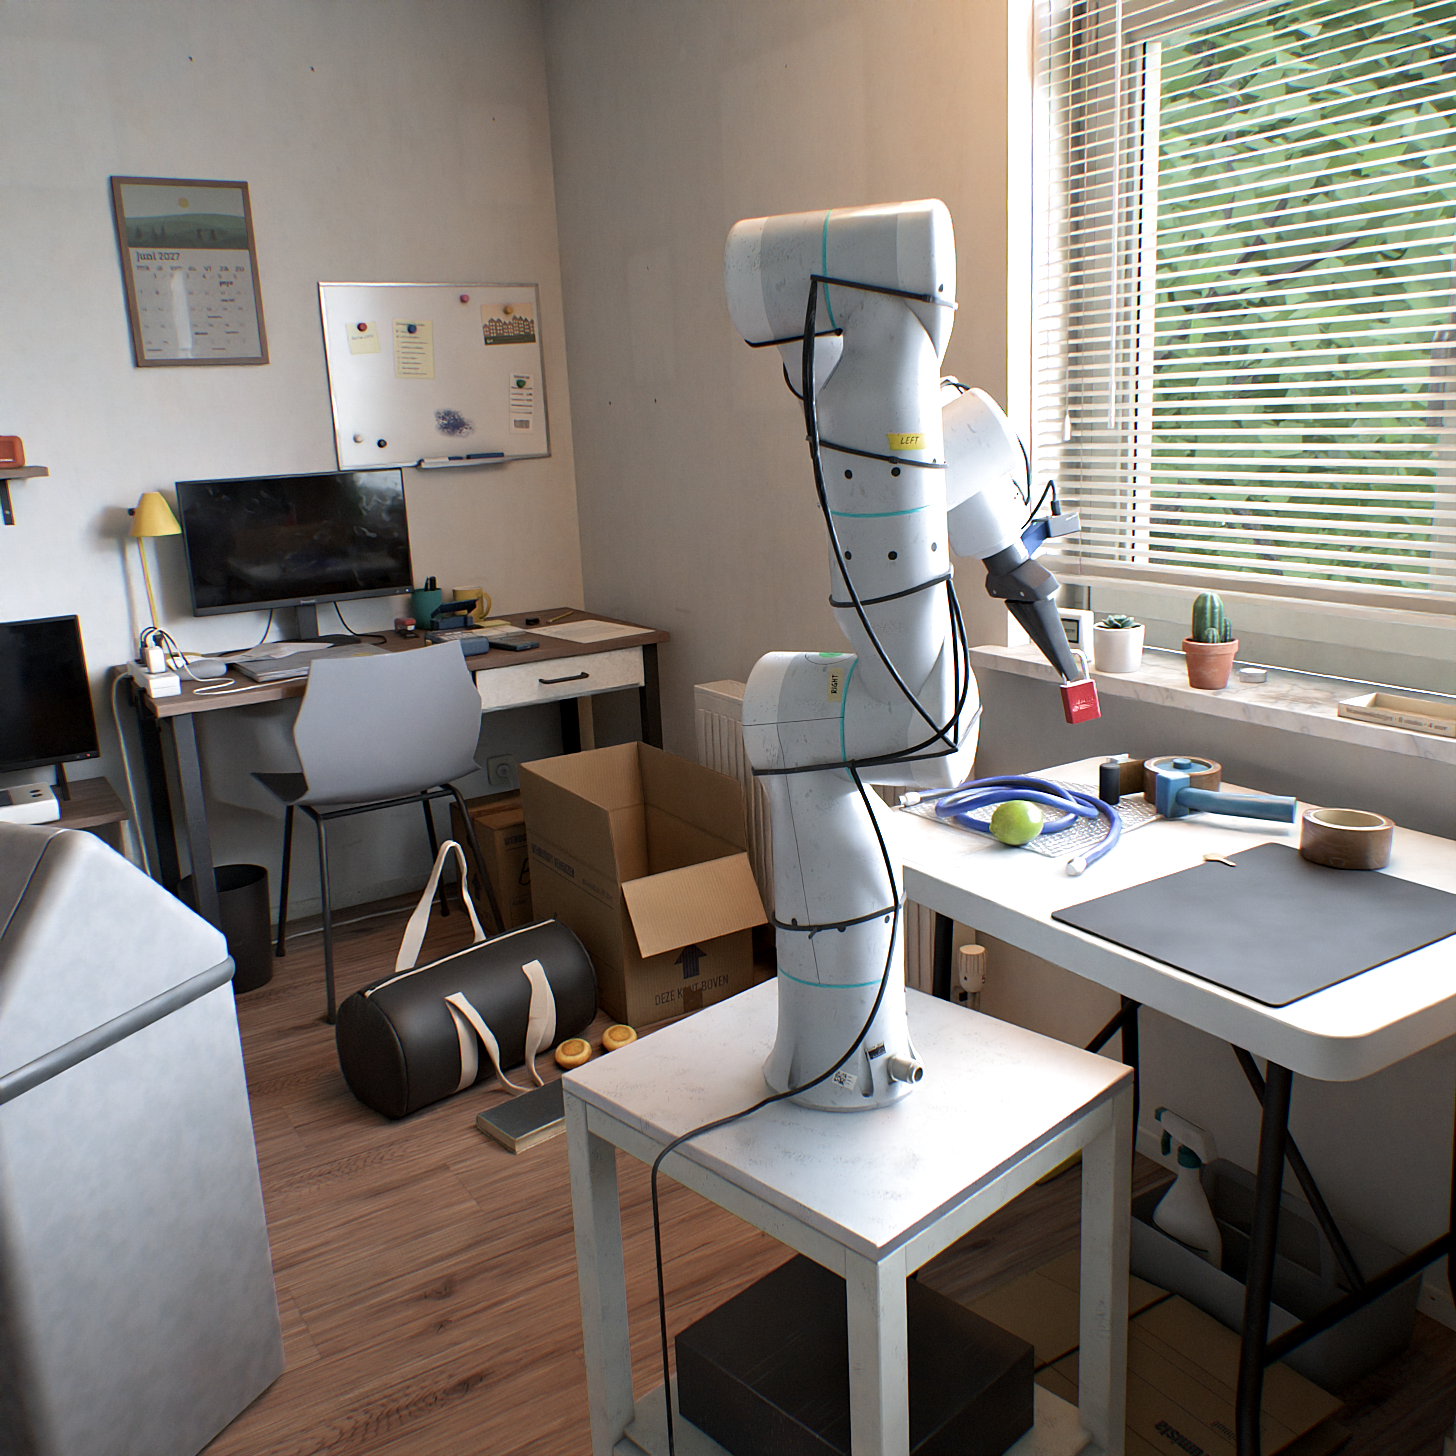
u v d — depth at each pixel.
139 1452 1.622
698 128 2.971
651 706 3.381
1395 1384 1.750
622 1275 1.411
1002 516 1.538
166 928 1.617
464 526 3.641
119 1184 1.573
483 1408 1.783
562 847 2.987
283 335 3.311
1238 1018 1.256
